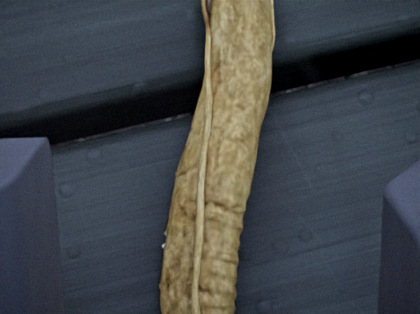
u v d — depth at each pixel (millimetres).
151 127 224
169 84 227
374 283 220
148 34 228
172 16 229
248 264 218
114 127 246
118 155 221
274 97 229
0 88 222
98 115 232
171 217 209
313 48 231
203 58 227
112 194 219
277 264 219
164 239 218
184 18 229
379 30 233
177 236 206
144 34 227
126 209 219
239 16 216
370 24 233
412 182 97
